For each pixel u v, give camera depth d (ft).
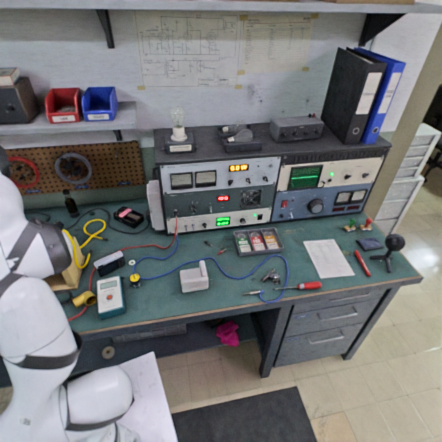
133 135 4.464
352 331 5.104
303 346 5.088
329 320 4.650
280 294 3.749
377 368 5.855
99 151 4.448
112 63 3.801
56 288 3.668
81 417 1.858
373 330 6.472
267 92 4.460
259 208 4.481
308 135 4.167
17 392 1.721
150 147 4.643
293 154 3.959
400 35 4.319
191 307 3.568
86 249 4.230
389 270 4.044
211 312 3.532
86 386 1.950
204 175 3.893
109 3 2.694
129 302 3.594
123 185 4.905
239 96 4.412
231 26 3.800
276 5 2.971
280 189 4.324
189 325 5.719
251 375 5.681
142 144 4.584
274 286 3.840
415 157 7.004
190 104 4.340
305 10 3.052
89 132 4.302
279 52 4.122
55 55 3.622
